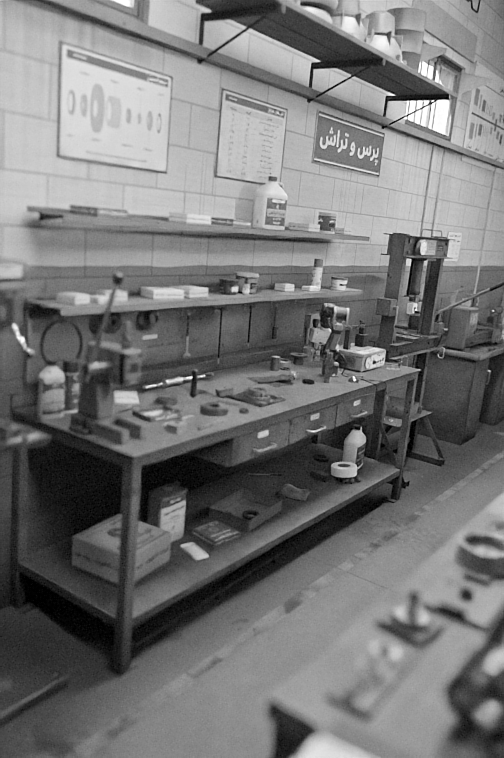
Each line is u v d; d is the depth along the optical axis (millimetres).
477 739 1183
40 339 2791
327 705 1241
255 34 3503
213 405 3016
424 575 1745
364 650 1412
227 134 3481
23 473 2836
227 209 3612
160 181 3186
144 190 3118
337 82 4196
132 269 3159
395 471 4446
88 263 2948
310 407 3347
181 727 2376
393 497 4545
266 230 3511
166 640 2848
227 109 3442
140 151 3043
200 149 3355
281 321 4191
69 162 2764
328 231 4145
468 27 5556
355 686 1256
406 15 4059
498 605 1612
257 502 3747
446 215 5999
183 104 3202
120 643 2580
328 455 4633
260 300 3596
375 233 5004
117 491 3386
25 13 2481
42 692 2421
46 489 3021
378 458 4923
